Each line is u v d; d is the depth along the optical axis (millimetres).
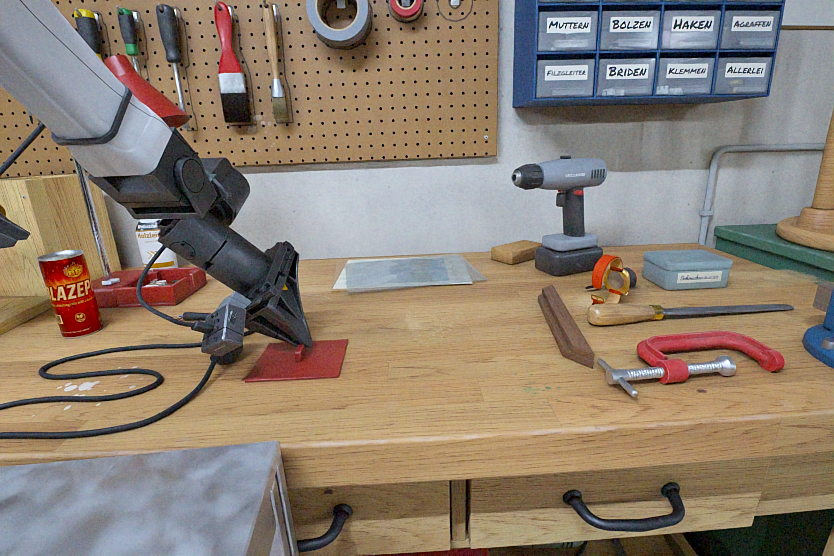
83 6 805
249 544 256
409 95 880
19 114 857
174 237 422
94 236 721
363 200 965
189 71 848
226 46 808
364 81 868
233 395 441
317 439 370
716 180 983
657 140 950
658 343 484
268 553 300
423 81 873
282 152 903
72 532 263
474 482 434
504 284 755
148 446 366
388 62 859
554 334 540
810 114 945
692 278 687
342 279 804
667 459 384
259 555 279
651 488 446
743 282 720
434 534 453
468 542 477
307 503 433
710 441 380
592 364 466
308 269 894
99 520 272
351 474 374
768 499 478
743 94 769
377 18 834
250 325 488
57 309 577
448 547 460
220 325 421
